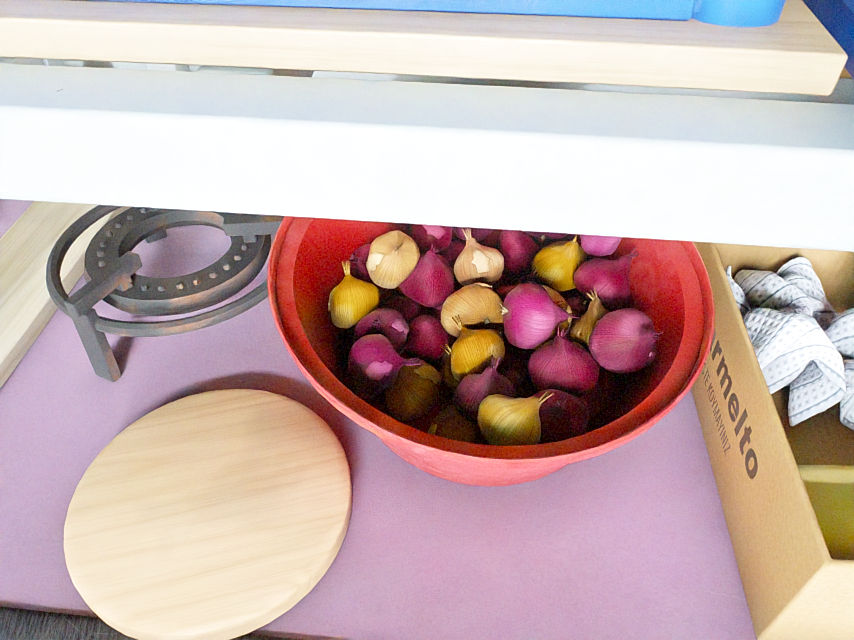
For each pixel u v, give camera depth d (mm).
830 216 234
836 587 366
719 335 514
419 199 246
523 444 430
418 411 522
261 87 249
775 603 403
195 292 557
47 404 557
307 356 447
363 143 232
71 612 435
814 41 242
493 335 507
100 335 542
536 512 488
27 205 760
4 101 240
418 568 458
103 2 266
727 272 561
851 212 232
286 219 541
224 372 583
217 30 250
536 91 247
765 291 550
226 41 253
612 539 474
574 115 234
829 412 549
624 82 249
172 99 242
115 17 255
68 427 540
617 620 433
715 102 242
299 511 462
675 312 496
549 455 391
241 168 244
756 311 510
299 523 456
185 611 413
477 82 922
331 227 583
